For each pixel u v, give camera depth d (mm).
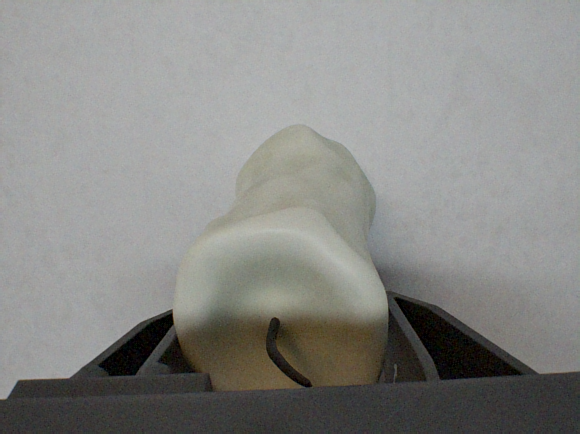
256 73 180
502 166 183
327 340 88
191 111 186
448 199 188
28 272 212
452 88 176
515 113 177
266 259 82
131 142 191
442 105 178
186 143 189
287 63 178
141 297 211
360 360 84
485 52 171
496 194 186
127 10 176
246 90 182
